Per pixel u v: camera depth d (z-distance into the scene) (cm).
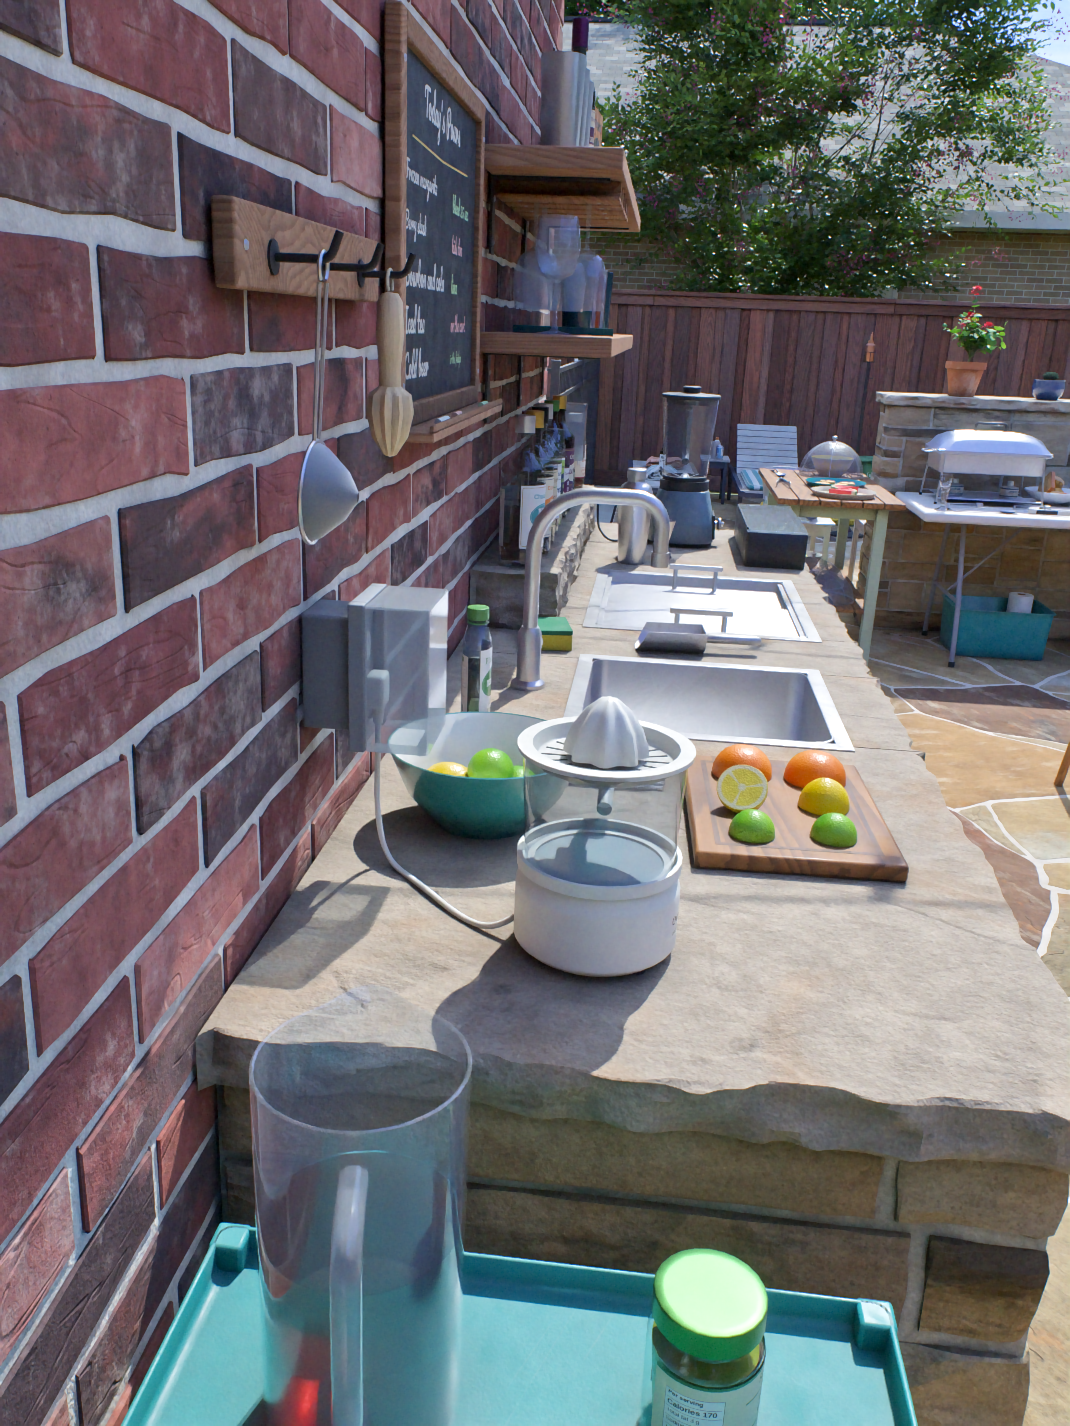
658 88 1210.7
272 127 94.2
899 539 619.0
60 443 64.5
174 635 81.7
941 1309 95.2
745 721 199.3
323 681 112.4
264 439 97.7
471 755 139.6
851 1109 88.4
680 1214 94.4
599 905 98.2
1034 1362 181.6
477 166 180.6
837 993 100.7
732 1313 65.5
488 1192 96.1
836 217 1137.4
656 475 994.0
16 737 62.5
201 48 79.6
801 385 1119.6
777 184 1142.8
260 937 106.3
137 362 73.6
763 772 141.2
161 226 75.3
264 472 98.2
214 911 93.6
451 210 163.9
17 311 59.3
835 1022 96.4
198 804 89.3
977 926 113.3
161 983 84.2
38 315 61.4
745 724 199.5
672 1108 89.1
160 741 80.2
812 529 659.4
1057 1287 196.1
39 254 61.0
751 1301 66.4
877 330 1097.4
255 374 94.4
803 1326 78.1
